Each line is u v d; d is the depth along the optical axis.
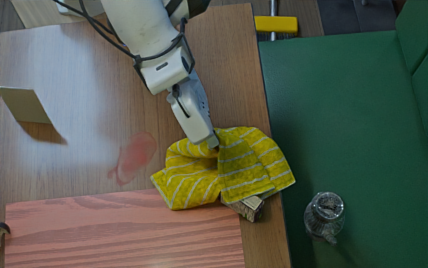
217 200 1.133
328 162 1.476
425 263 1.366
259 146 1.166
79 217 1.112
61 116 1.209
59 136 1.188
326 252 1.376
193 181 1.087
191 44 1.290
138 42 0.892
